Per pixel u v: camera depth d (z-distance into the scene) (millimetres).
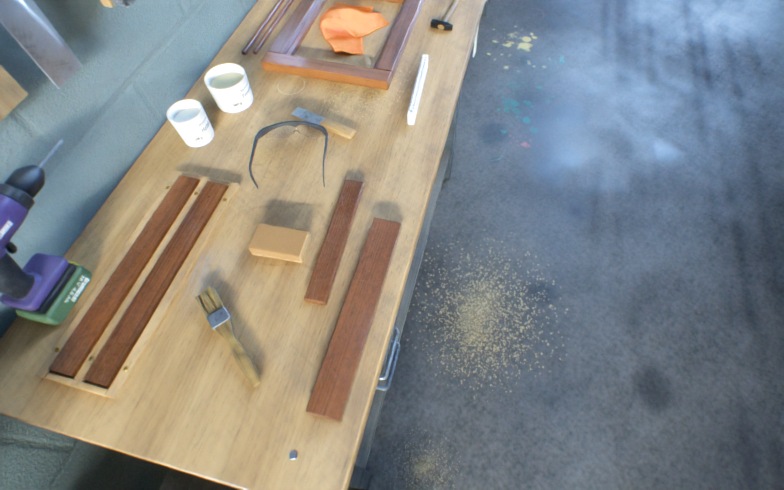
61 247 900
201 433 707
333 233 888
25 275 741
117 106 962
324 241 879
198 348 781
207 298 814
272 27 1269
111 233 912
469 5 1337
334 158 1016
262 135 1007
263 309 820
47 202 851
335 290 839
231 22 1291
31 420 720
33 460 941
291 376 754
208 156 1023
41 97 798
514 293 1785
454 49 1225
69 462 1039
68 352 761
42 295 757
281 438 702
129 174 996
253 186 974
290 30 1228
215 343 786
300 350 778
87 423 717
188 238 883
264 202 951
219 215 919
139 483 1320
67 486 1048
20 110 767
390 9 1330
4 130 749
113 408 729
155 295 817
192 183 957
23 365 768
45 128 817
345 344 760
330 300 828
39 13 719
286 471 677
